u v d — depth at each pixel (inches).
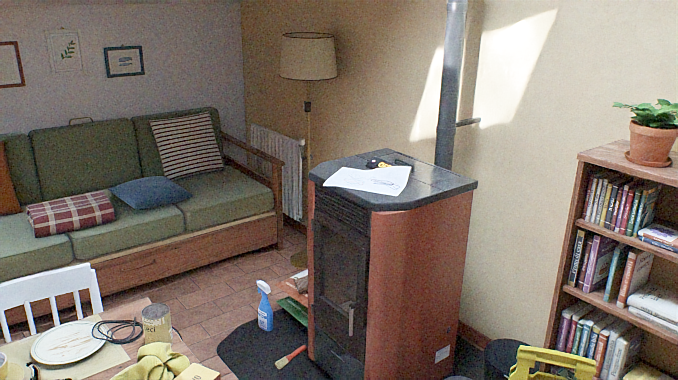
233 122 164.89
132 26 138.87
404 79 109.90
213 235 129.76
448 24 85.51
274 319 115.27
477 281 105.77
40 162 127.90
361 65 119.34
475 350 107.11
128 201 122.70
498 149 95.40
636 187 69.04
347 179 83.83
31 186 127.58
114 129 136.62
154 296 122.70
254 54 154.54
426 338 89.36
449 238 84.94
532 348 68.43
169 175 140.43
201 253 129.20
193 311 117.63
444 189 80.84
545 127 87.32
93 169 134.91
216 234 130.19
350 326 83.92
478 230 102.87
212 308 118.85
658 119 65.69
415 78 107.46
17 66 125.68
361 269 81.63
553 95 85.07
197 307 119.07
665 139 64.40
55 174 130.11
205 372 47.21
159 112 149.89
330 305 90.83
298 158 143.62
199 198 131.08
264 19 146.53
